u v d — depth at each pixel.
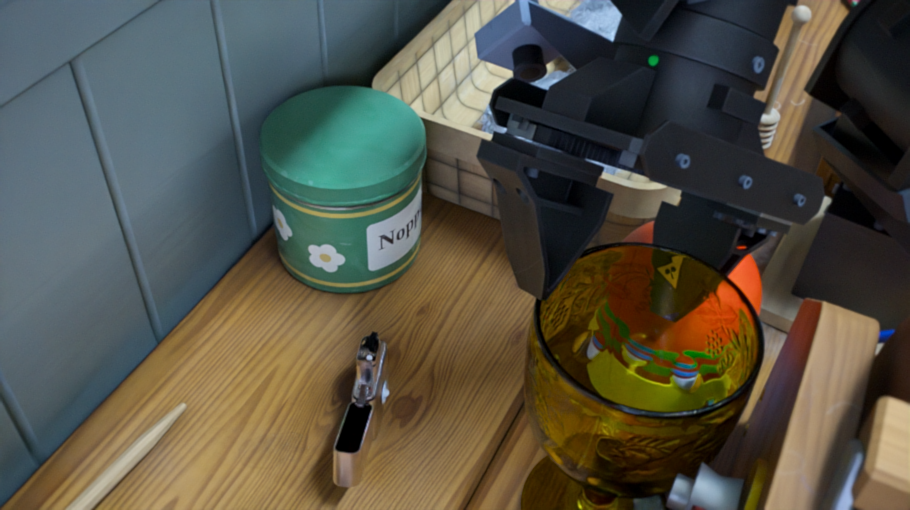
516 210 0.335
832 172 0.611
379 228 0.512
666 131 0.303
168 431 0.472
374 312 0.535
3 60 0.353
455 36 0.651
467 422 0.483
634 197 0.511
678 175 0.314
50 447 0.477
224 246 0.565
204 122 0.501
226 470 0.457
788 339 0.417
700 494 0.292
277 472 0.457
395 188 0.497
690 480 0.303
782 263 0.558
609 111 0.330
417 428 0.479
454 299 0.545
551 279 0.346
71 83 0.402
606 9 0.735
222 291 0.542
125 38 0.423
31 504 0.439
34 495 0.443
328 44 0.594
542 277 0.340
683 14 0.332
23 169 0.394
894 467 0.178
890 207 0.431
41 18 0.363
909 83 0.414
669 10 0.324
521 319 0.535
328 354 0.511
